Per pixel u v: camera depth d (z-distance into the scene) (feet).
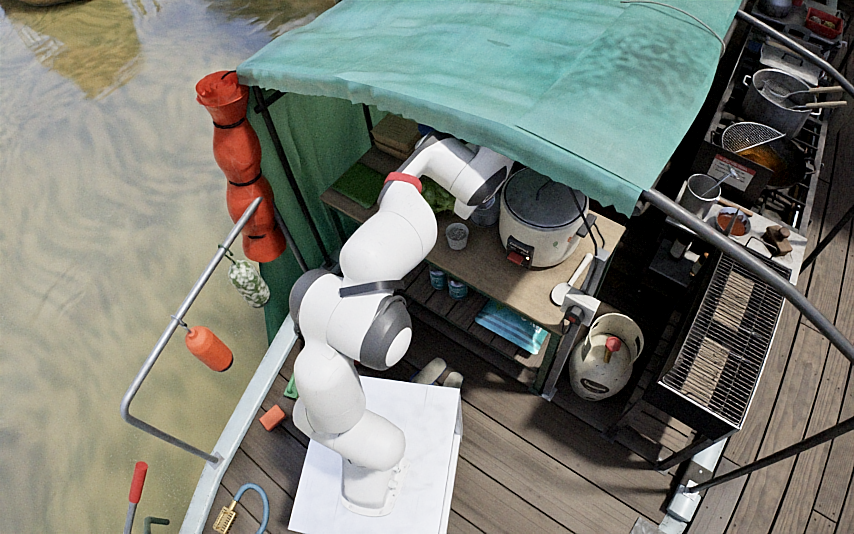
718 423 3.707
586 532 4.958
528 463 5.505
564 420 5.721
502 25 3.612
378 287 2.369
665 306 6.340
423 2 4.171
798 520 4.516
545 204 4.407
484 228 5.271
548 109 2.712
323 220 7.289
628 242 7.001
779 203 5.581
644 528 4.845
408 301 6.979
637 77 2.850
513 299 4.745
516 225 4.461
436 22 3.831
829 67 3.379
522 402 5.933
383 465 2.975
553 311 4.610
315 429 2.930
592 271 3.500
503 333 5.689
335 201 5.792
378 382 4.529
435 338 6.596
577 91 2.787
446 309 6.191
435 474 3.985
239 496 5.626
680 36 3.179
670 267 5.937
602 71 2.919
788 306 6.011
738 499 4.850
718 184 4.718
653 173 2.443
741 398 3.850
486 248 5.123
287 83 3.825
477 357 6.357
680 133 2.622
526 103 2.847
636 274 6.739
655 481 5.126
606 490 5.179
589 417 5.690
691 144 7.930
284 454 5.963
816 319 2.170
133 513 3.532
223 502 5.689
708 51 3.099
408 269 2.526
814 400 5.258
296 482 5.743
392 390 4.466
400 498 3.910
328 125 6.001
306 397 2.510
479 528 5.182
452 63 3.364
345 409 2.612
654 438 5.017
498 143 2.782
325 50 4.029
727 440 5.248
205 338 4.927
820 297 5.982
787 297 2.218
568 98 2.749
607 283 6.676
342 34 4.299
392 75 3.278
